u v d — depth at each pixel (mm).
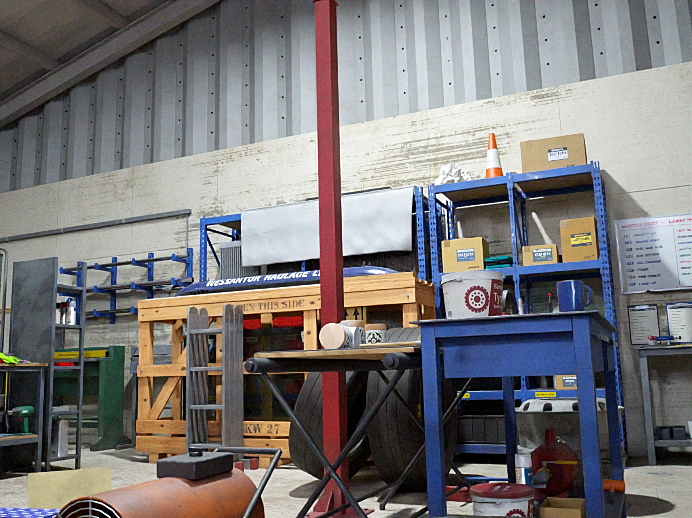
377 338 3187
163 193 7680
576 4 6042
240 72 7607
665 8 5736
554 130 5909
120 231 7876
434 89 6528
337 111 3818
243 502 1958
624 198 5587
